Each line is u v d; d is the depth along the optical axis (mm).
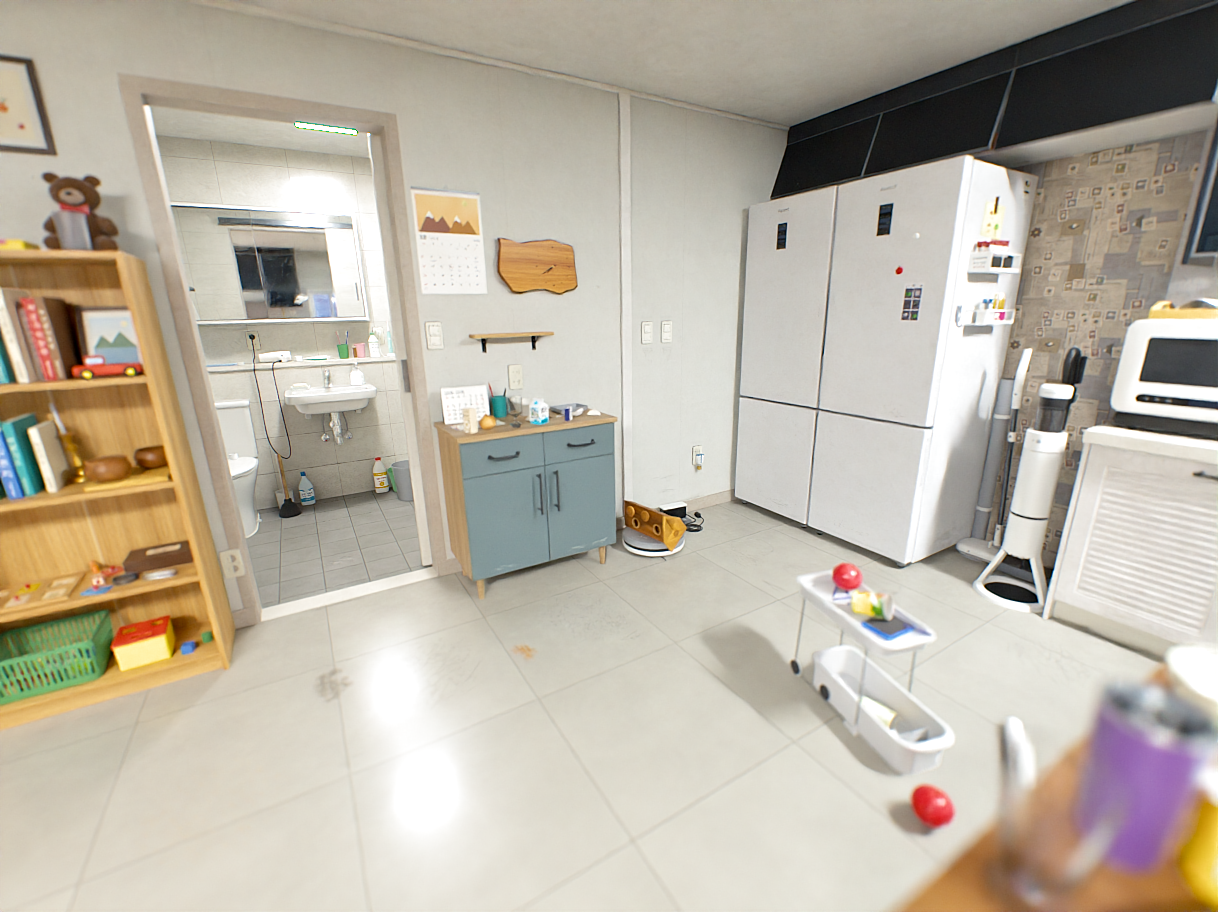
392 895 1200
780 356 3071
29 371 1589
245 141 3217
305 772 1532
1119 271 2253
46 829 1361
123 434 1901
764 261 3060
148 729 1699
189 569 1929
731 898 1182
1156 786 481
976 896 501
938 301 2278
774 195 3195
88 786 1489
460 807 1416
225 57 1821
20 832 1353
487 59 2230
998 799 1404
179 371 1959
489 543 2345
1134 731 484
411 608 2388
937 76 2437
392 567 2780
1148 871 516
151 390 1685
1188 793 477
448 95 2205
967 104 2321
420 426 2461
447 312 2408
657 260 2919
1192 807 583
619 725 1691
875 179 2426
